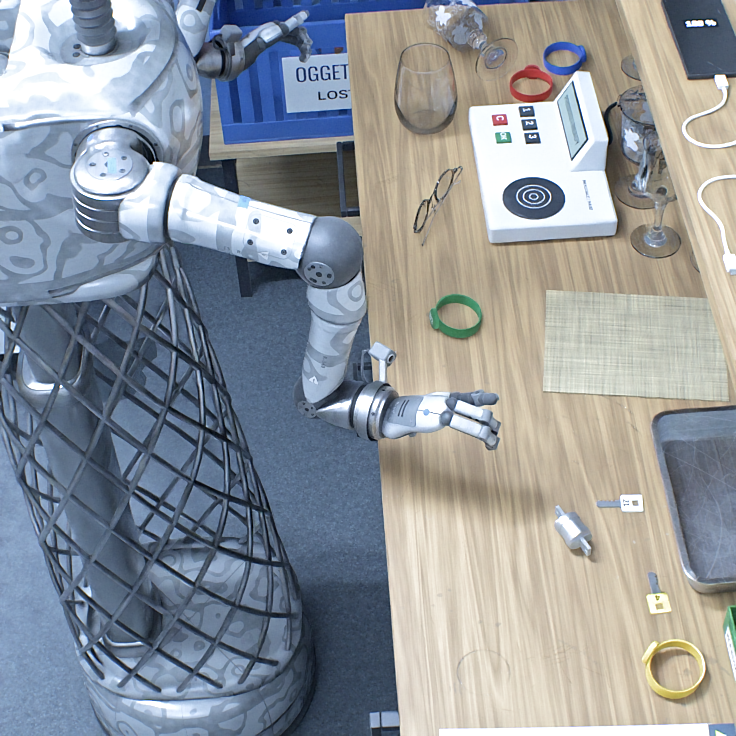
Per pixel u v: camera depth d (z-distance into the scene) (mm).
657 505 1630
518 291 1867
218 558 2508
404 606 1558
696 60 1592
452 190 2003
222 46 1974
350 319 1512
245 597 2452
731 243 1405
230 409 2082
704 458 1670
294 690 2407
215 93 2997
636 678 1484
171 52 1570
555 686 1483
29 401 1913
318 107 2822
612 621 1532
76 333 1753
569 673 1493
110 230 1480
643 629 1523
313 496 2816
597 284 1869
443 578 1580
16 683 2564
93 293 1709
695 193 1456
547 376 1765
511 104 2072
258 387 3011
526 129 2029
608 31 2239
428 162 2046
